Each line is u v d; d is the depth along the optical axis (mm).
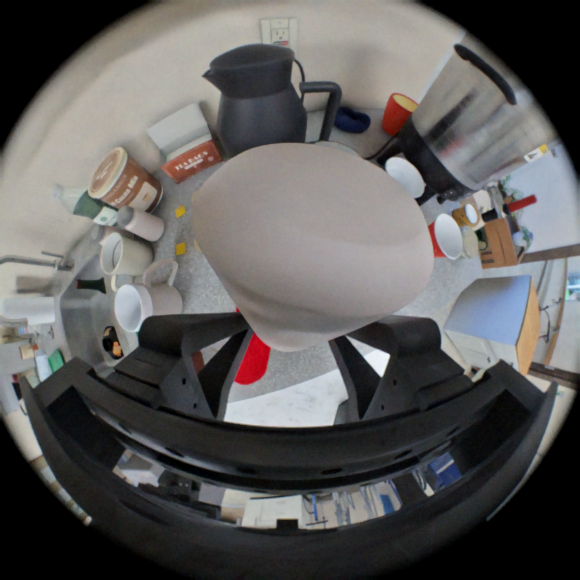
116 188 197
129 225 231
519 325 431
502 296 671
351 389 65
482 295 894
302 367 304
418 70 141
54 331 320
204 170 322
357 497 930
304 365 304
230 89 99
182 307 312
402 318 52
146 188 265
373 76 202
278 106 126
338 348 84
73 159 126
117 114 125
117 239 246
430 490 530
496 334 606
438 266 305
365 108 325
